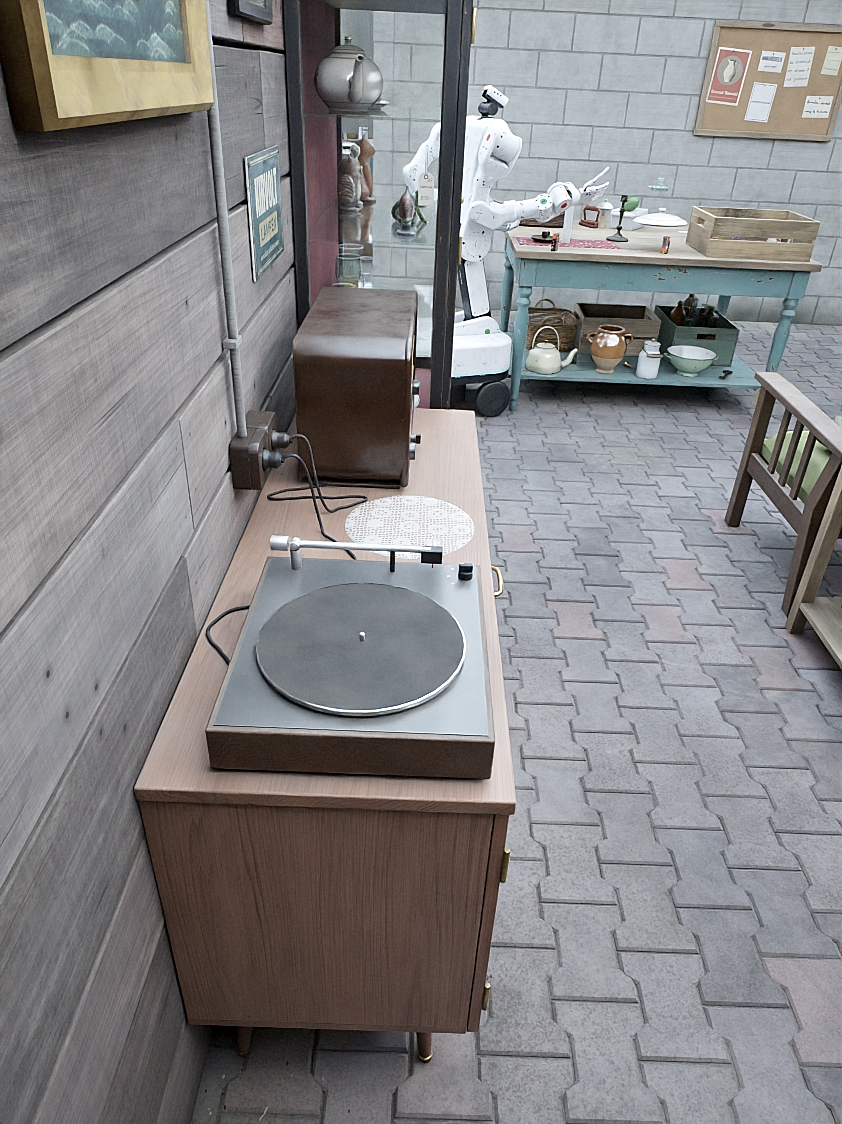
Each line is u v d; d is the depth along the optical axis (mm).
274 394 1645
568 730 2026
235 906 1016
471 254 3560
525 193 5304
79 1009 780
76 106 629
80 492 732
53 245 662
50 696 688
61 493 693
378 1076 1307
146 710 934
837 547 2911
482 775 911
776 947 1535
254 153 1381
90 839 785
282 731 881
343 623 1037
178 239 987
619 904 1605
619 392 4290
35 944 677
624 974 1475
